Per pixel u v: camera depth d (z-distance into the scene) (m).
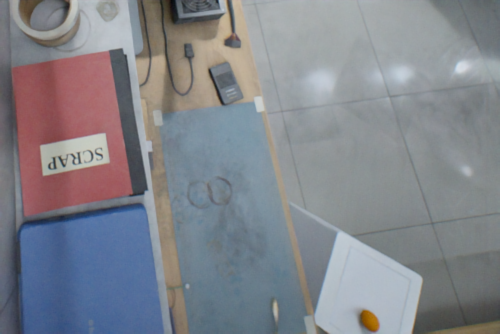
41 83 0.511
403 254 1.642
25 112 0.499
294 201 1.699
